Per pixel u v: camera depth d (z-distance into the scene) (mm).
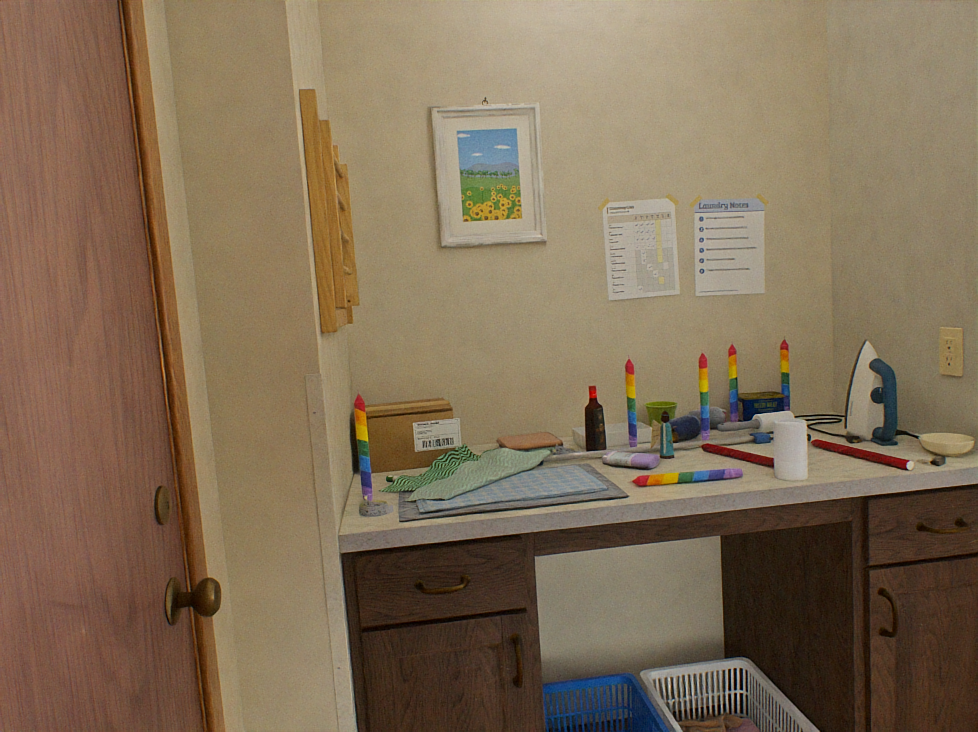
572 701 2154
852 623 1526
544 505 1412
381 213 1945
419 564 1370
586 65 1976
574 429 1989
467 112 1935
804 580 1704
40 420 681
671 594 2161
